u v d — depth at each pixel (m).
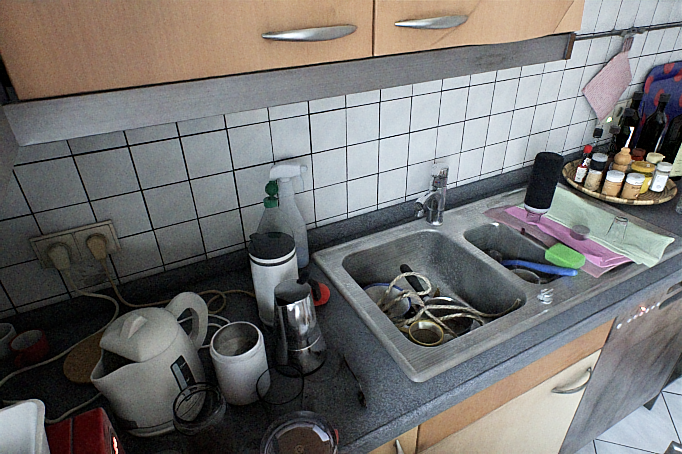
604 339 1.102
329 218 1.234
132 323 0.685
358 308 0.993
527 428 1.131
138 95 0.577
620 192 1.455
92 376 0.652
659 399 1.763
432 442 0.894
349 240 1.245
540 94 1.418
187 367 0.731
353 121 1.124
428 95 1.201
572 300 1.003
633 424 1.672
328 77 0.695
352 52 0.691
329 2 0.637
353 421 0.757
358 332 0.937
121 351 0.678
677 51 1.679
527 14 0.820
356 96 1.094
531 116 1.447
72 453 0.449
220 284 1.085
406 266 1.268
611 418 1.493
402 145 1.238
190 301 0.806
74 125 0.557
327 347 0.902
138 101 0.580
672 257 1.149
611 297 1.019
